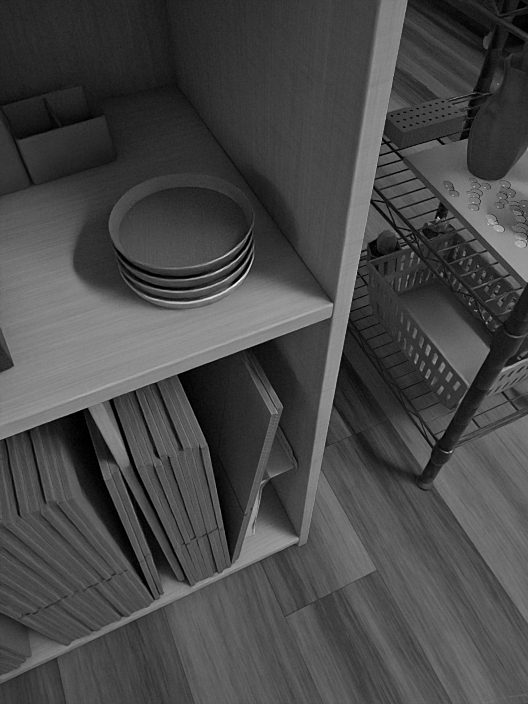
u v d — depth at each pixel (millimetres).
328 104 343
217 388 725
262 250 482
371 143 332
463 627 897
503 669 861
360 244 401
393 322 1009
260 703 837
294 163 421
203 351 418
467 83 1920
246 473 699
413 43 2100
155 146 577
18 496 508
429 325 1066
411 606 917
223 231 436
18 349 419
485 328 699
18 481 516
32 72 581
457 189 803
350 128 329
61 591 675
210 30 489
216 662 870
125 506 588
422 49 2071
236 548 857
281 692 846
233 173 548
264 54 404
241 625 902
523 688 846
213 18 473
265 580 943
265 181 493
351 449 1089
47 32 560
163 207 454
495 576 944
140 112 616
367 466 1067
